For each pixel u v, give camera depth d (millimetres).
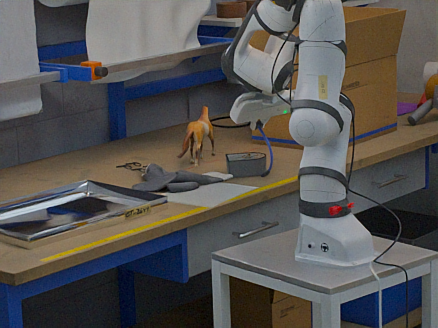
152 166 3729
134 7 3893
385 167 4108
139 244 3240
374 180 4068
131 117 4424
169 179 3607
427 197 5135
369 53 4073
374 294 4313
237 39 3383
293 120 3027
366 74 4091
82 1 3833
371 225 5136
